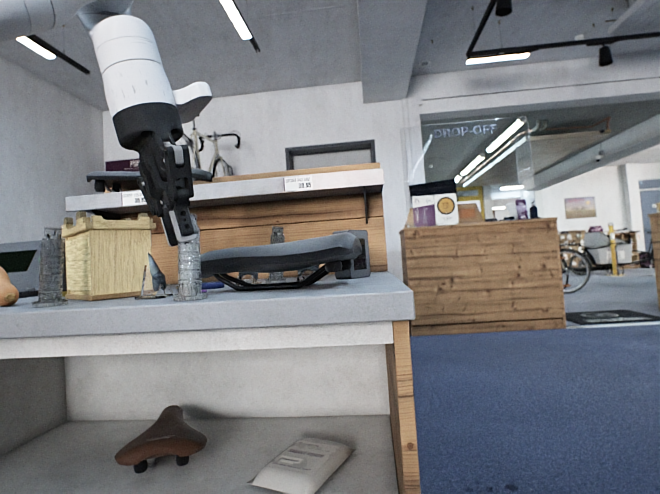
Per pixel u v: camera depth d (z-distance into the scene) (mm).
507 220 3926
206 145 5113
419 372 2769
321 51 4149
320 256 499
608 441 1623
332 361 962
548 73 4701
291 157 5160
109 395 1019
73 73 4224
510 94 4738
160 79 479
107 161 5186
